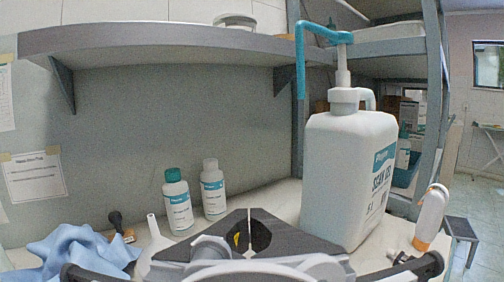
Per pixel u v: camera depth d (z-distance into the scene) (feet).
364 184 0.846
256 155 1.925
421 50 0.947
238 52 1.194
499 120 5.118
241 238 0.401
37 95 0.862
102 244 0.864
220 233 0.336
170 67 1.348
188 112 1.488
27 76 0.796
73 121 1.036
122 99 1.203
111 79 1.136
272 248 0.271
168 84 1.365
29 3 0.702
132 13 1.155
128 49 0.845
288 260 0.173
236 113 1.725
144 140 1.337
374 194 0.943
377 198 0.996
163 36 0.820
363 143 0.806
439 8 1.846
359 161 0.831
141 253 1.012
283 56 1.342
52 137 0.965
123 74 1.175
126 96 1.215
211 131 1.623
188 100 1.472
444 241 0.838
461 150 7.231
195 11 1.410
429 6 0.794
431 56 0.892
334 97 0.928
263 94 1.851
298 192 1.837
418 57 1.293
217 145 1.675
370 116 0.898
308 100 2.313
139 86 1.253
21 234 0.849
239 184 1.871
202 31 0.918
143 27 0.760
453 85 7.138
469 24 5.404
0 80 0.677
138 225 1.358
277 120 2.001
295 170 2.222
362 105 2.158
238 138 1.779
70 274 0.196
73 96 0.997
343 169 0.905
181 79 1.411
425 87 3.946
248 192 1.905
